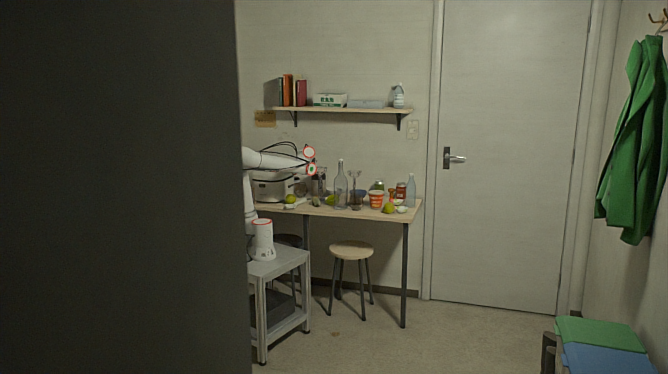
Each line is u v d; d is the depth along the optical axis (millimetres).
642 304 2033
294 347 2865
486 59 2992
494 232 3214
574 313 3182
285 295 2954
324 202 3215
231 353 831
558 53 2876
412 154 3249
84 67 491
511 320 3171
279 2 3275
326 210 3036
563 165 3004
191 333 709
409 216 2912
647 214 1962
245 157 2629
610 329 1999
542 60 2907
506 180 3118
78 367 511
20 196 434
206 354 753
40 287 460
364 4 3122
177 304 670
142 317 602
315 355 2786
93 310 525
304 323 3001
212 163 731
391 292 3515
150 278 611
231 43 762
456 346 2876
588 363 1766
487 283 3304
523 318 3197
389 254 3456
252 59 3420
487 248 3251
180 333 682
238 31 3403
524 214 3134
